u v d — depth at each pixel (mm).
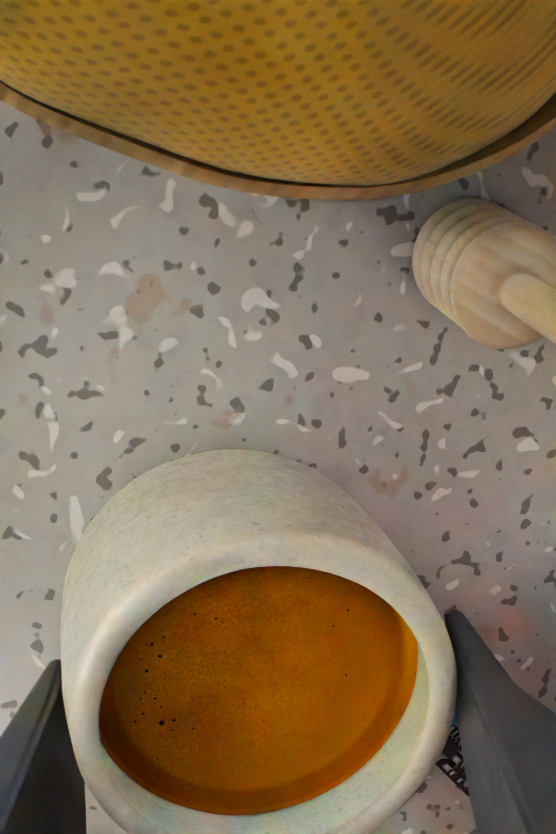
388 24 179
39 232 225
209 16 174
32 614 255
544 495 271
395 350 249
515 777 186
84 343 235
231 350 242
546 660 289
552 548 277
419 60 183
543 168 241
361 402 252
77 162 221
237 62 179
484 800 212
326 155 192
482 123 194
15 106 195
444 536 269
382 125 189
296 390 248
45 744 212
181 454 248
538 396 261
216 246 233
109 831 281
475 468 264
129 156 201
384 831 299
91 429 242
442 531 269
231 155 194
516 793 183
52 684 224
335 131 189
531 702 203
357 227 237
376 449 257
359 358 248
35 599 254
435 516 267
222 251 233
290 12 176
